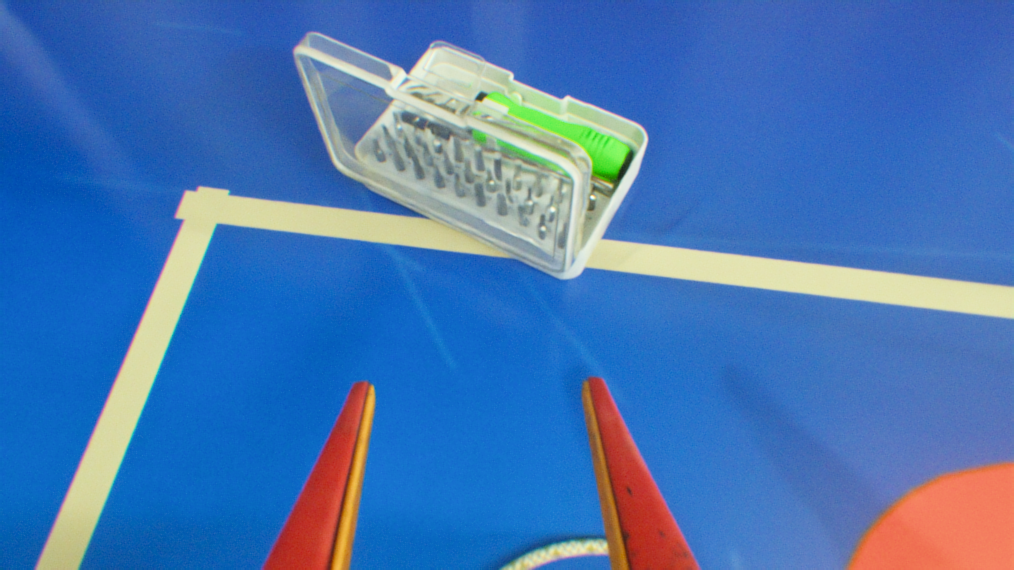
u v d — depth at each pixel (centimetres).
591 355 29.1
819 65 36.2
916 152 33.7
